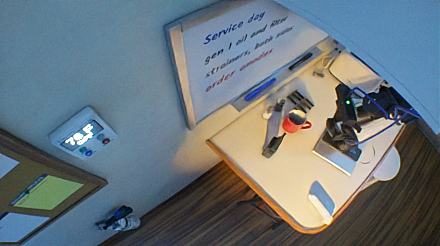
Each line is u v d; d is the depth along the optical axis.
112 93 0.388
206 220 1.530
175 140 0.767
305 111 1.049
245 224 1.520
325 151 0.968
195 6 0.345
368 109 0.511
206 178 1.658
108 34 0.283
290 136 1.009
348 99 0.558
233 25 0.435
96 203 0.738
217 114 0.832
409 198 1.550
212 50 0.464
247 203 1.435
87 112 0.357
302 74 1.153
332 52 1.232
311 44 0.848
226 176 1.666
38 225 0.517
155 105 0.518
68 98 0.321
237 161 0.961
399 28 0.169
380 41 0.200
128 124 0.503
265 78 0.800
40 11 0.184
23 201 0.389
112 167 0.612
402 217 1.482
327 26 0.245
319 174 0.937
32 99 0.267
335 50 1.240
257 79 0.772
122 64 0.350
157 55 0.389
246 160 0.963
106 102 0.395
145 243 1.444
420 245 1.342
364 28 0.205
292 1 0.257
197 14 0.348
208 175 1.667
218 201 1.589
